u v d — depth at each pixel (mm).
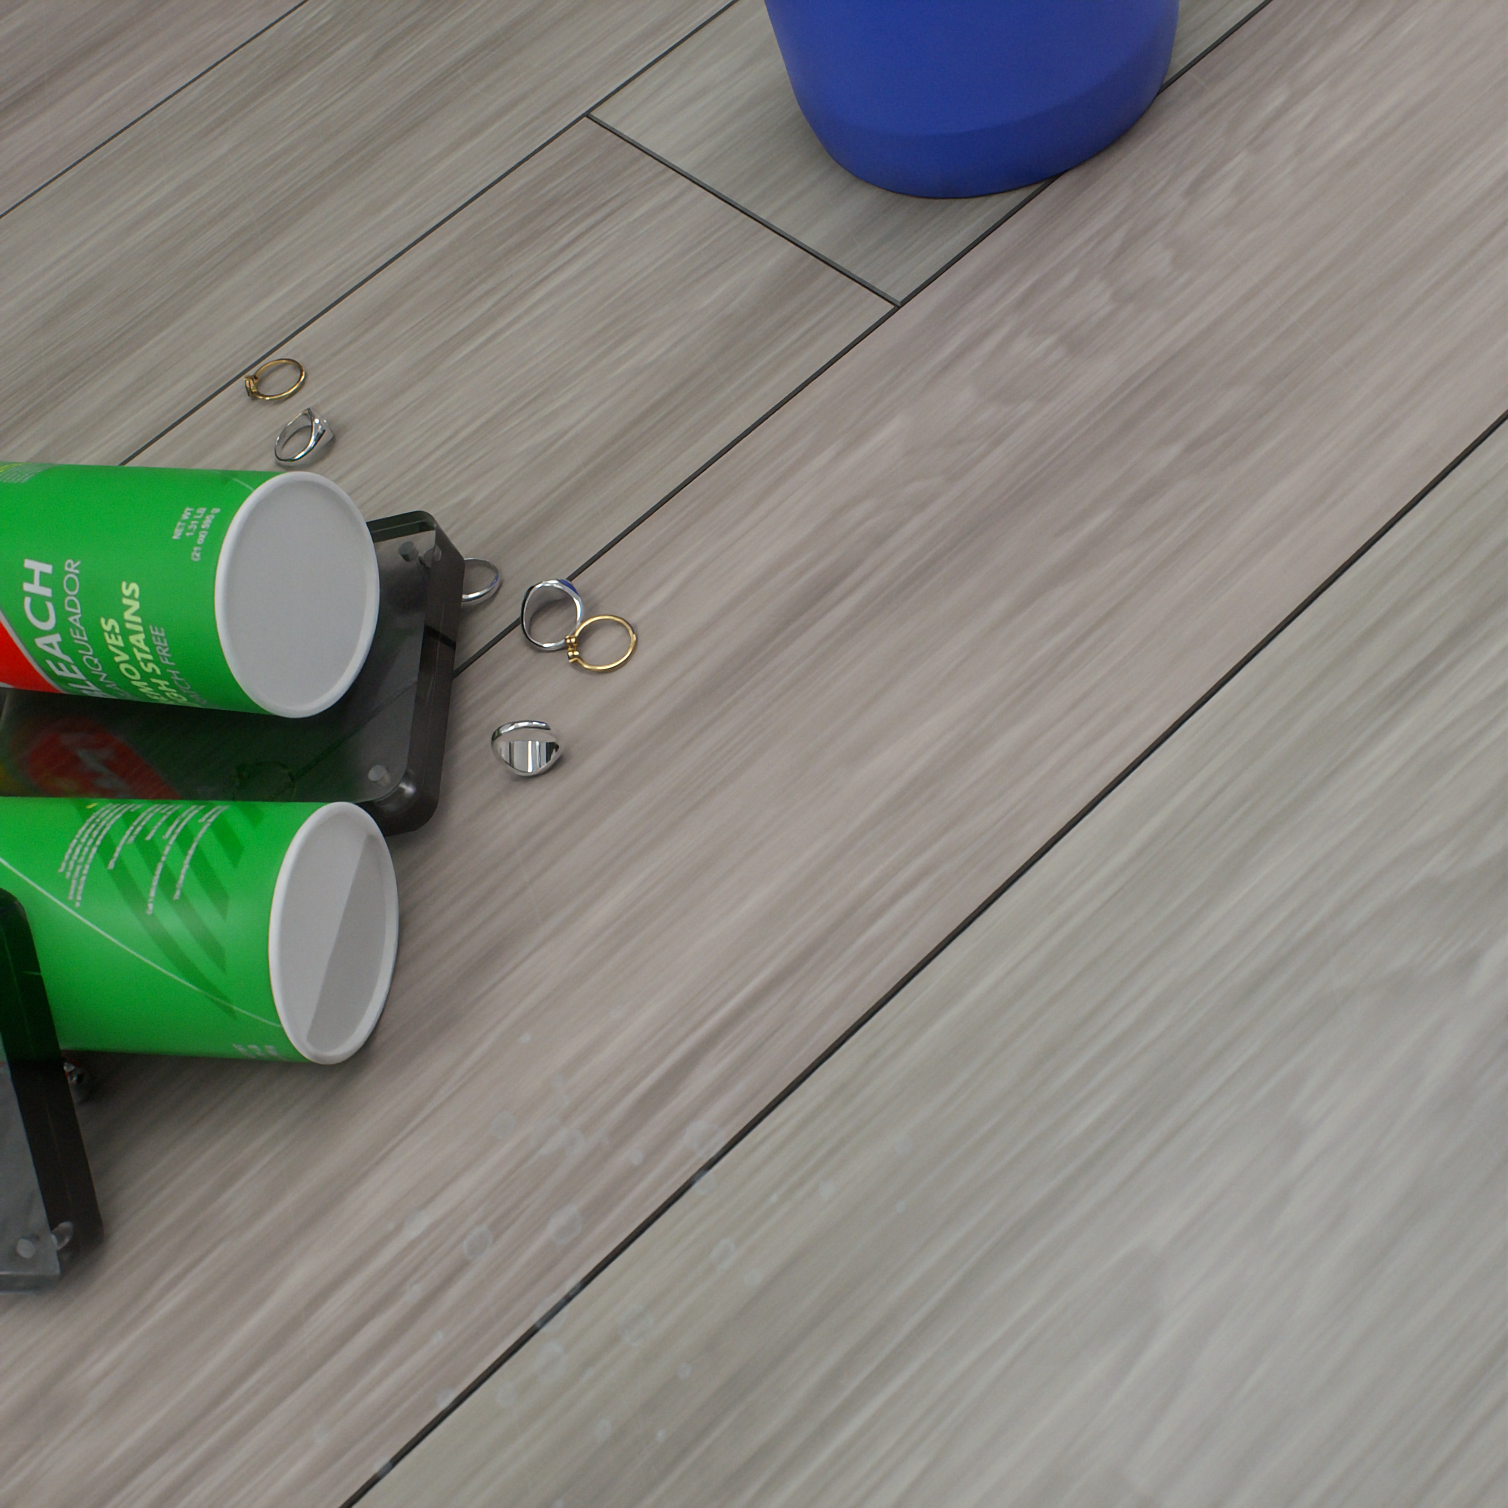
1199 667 491
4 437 671
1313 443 523
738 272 623
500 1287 442
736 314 611
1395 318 541
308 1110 482
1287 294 557
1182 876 458
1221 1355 393
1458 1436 374
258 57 770
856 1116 444
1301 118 597
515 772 521
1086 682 497
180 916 444
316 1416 435
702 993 473
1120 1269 409
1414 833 449
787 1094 455
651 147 672
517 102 708
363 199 697
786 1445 405
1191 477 527
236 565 477
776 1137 446
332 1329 447
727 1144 448
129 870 451
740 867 491
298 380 644
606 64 707
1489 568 486
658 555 560
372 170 706
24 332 703
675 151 667
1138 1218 414
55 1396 455
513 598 565
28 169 766
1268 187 584
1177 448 534
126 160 752
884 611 527
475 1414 426
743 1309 424
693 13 712
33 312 709
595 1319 432
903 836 484
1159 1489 382
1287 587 498
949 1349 408
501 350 630
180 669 486
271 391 648
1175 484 527
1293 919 444
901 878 477
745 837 496
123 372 675
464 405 619
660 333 615
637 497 576
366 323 656
